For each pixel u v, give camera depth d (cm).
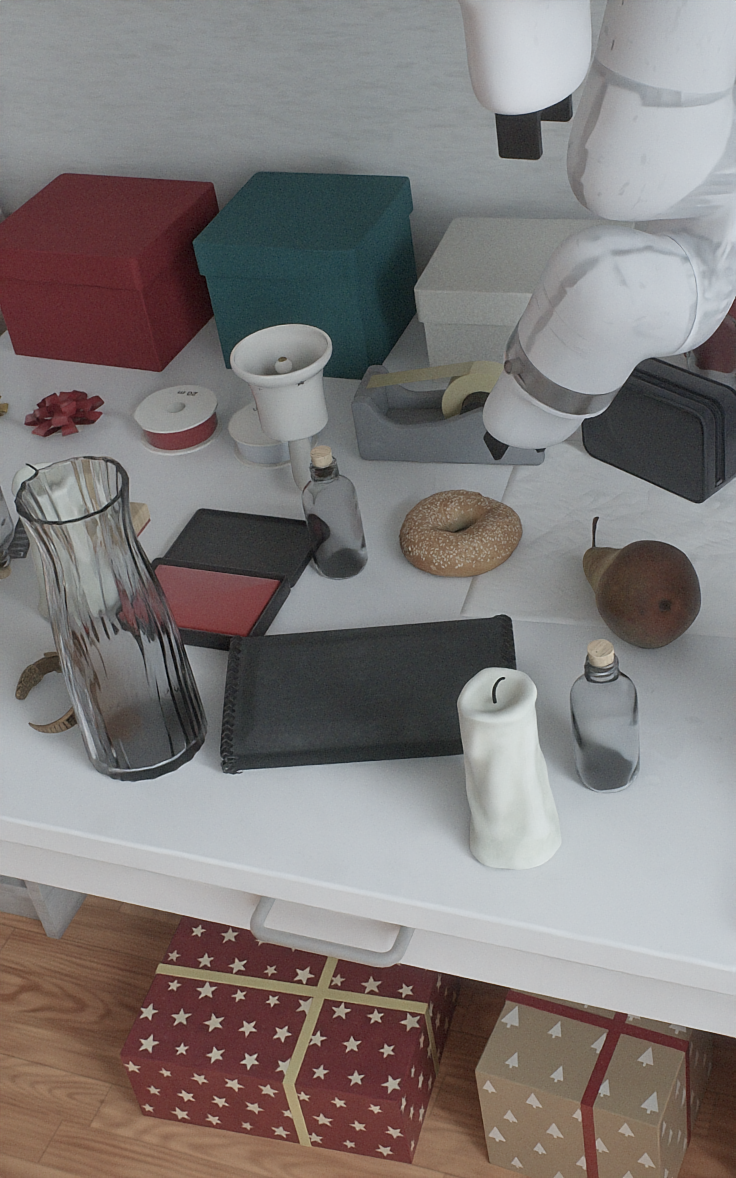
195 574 115.4
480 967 98.4
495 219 136.6
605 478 120.1
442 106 138.4
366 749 98.5
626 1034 149.9
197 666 109.4
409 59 136.7
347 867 93.3
